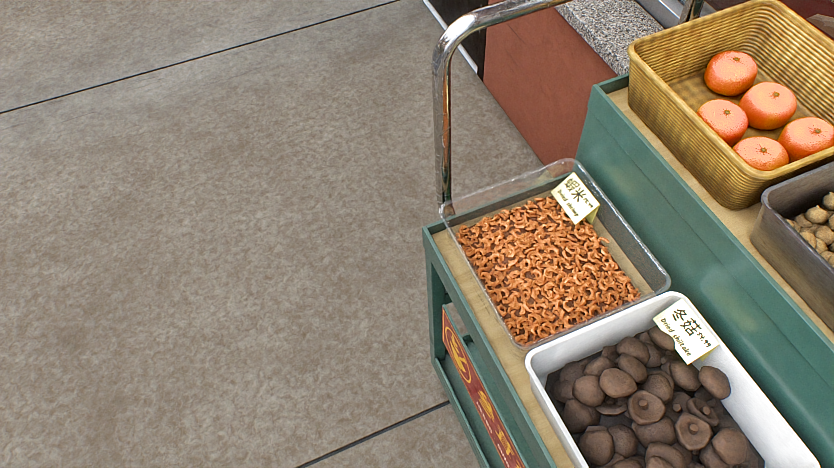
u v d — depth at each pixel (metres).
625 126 0.793
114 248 1.715
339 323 1.555
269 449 1.382
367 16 2.274
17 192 1.845
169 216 1.772
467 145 1.887
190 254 1.693
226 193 1.814
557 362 0.794
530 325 0.824
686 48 0.818
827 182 0.692
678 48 0.812
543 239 0.892
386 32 2.217
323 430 1.401
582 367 0.776
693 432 0.699
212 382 1.478
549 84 1.626
